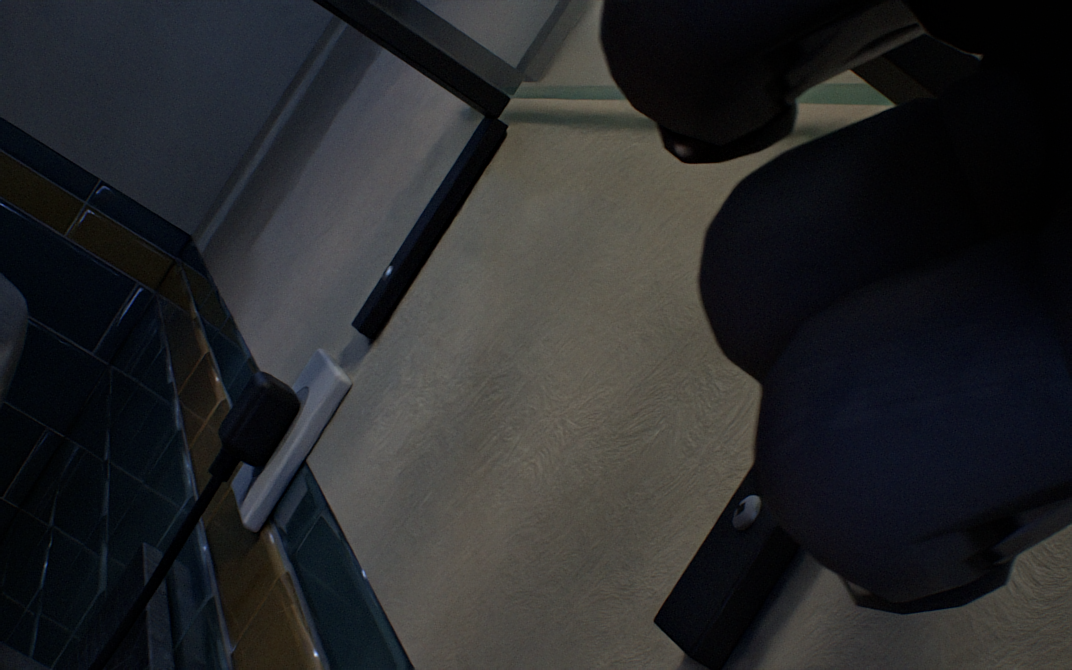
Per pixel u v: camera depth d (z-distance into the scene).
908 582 0.068
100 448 1.537
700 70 0.092
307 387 0.796
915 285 0.068
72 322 1.932
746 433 0.379
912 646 0.278
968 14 0.091
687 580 0.340
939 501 0.065
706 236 0.088
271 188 1.492
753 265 0.083
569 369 0.510
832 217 0.082
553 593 0.424
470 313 0.649
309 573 0.641
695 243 0.476
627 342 0.479
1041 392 0.063
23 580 1.493
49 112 1.891
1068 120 0.078
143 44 1.905
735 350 0.087
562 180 0.641
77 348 1.938
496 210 0.706
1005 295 0.065
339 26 1.804
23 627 1.312
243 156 1.933
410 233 0.783
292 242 1.183
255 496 0.762
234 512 0.833
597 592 0.401
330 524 0.656
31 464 1.943
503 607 0.448
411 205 0.875
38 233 1.908
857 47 0.095
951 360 0.065
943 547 0.067
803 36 0.092
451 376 0.622
